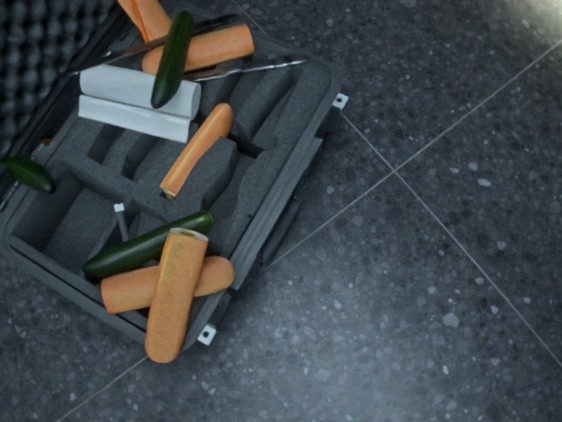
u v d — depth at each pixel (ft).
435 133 3.388
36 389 2.942
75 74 2.939
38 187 2.649
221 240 2.646
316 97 2.884
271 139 3.022
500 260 3.111
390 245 3.164
